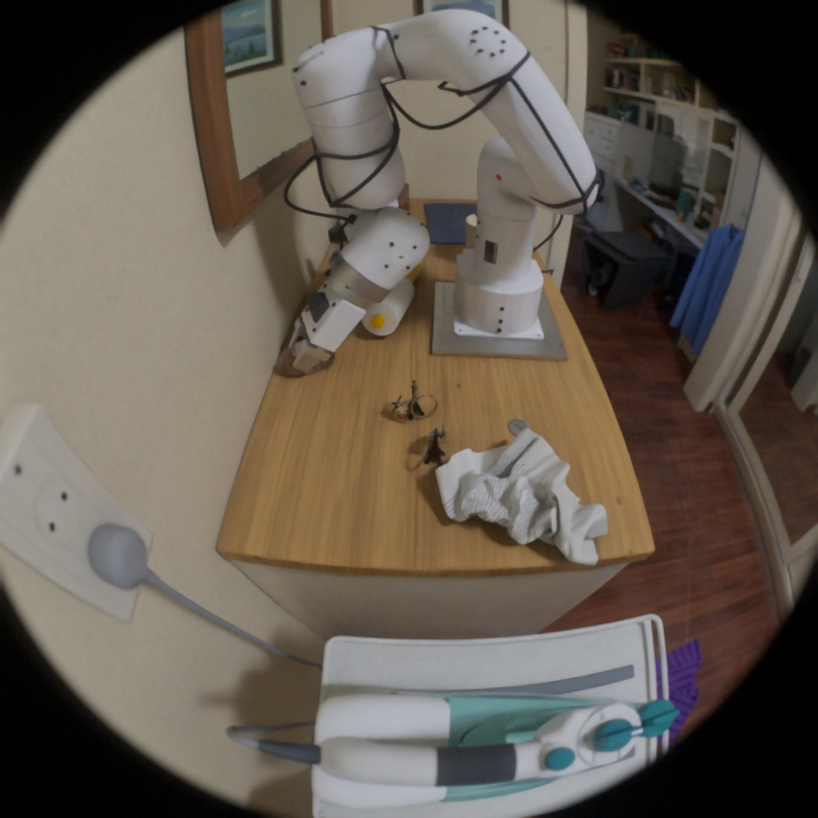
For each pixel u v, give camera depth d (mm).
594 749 157
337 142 309
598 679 274
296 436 454
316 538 366
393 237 402
